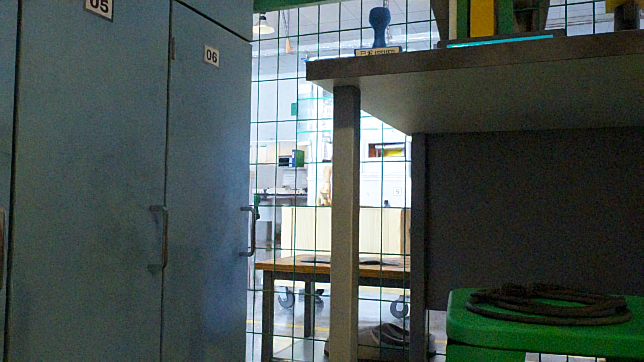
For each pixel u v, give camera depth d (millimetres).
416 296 1105
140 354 905
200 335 1063
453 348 506
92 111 810
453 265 1105
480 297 625
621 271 991
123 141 869
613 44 550
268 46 8361
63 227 761
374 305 3201
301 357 1446
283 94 9987
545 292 694
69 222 770
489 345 497
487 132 1092
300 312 2951
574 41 564
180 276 1005
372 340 1391
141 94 909
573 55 563
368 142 4764
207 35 1087
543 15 1217
